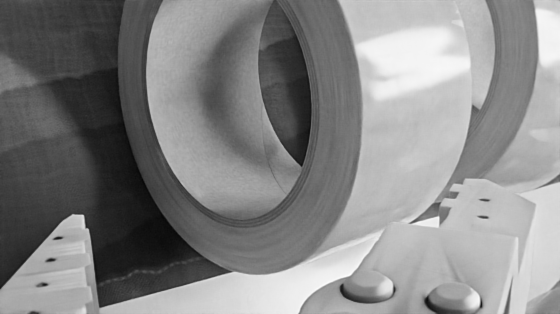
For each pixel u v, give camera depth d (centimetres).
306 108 34.9
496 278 9.6
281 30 35.8
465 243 10.5
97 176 27.8
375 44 21.2
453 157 24.6
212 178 27.8
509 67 27.8
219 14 28.3
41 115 27.3
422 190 24.5
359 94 20.8
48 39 28.5
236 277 29.8
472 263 10.0
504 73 28.0
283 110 34.1
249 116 30.4
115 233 27.4
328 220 22.4
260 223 24.6
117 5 30.9
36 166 26.5
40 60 28.0
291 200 23.3
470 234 10.8
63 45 28.8
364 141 21.1
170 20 27.0
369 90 21.0
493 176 29.1
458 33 23.7
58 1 29.3
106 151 28.3
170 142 27.8
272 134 30.7
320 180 22.4
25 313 11.3
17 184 25.9
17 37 27.8
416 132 22.7
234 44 29.7
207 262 29.2
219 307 28.9
